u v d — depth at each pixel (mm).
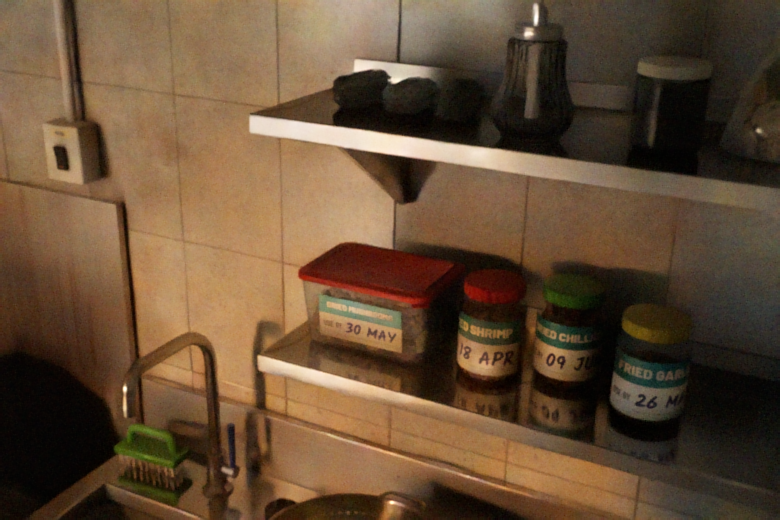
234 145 1465
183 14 1428
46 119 1633
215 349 1627
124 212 1620
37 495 1950
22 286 1778
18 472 1980
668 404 1052
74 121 1573
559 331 1122
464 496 1456
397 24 1271
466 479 1444
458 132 1033
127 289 1664
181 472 1640
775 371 1176
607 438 1047
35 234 1713
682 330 1027
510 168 972
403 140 1018
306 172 1419
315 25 1329
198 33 1426
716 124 1096
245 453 1649
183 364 1676
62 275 1716
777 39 1064
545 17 963
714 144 1005
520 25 964
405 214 1363
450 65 1255
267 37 1372
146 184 1576
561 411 1100
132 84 1519
